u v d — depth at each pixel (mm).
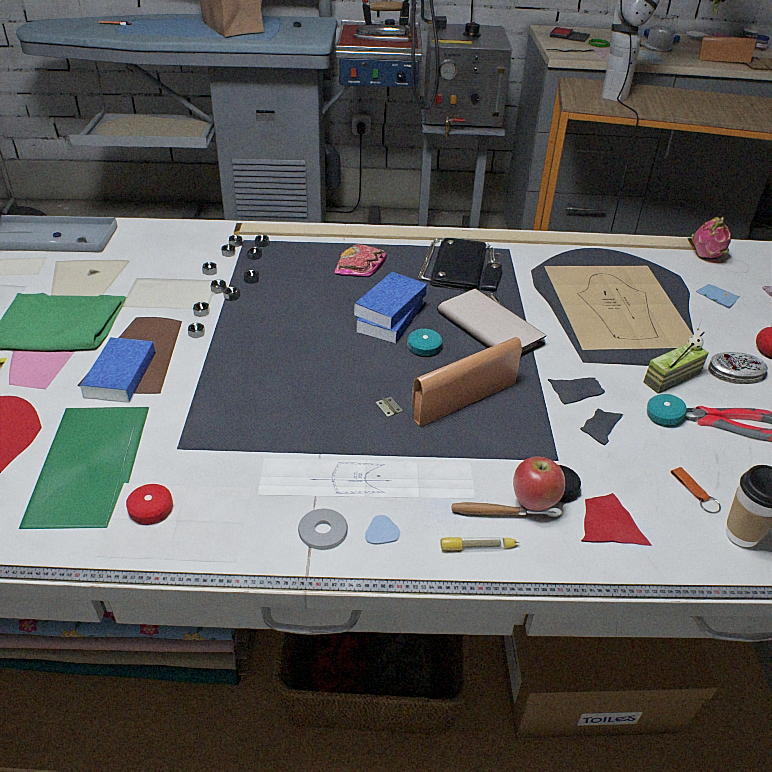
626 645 1412
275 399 1170
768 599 909
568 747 1454
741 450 1115
